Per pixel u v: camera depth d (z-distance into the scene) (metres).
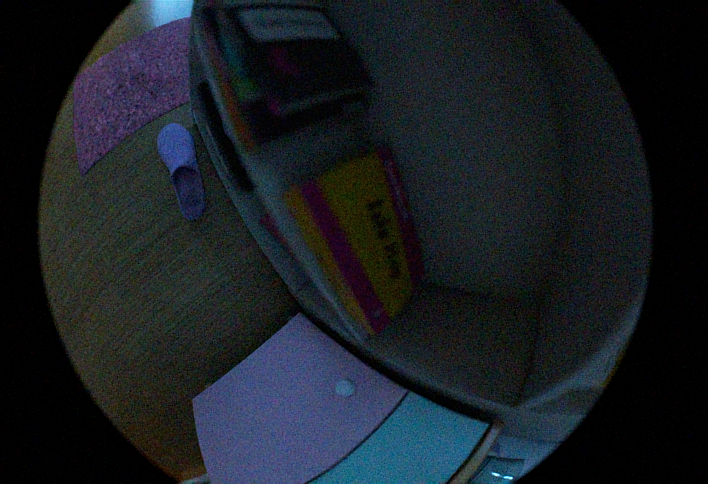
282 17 0.085
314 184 0.137
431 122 0.154
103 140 0.136
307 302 0.385
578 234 0.059
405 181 0.219
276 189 0.162
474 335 0.171
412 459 0.082
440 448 0.082
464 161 0.153
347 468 0.089
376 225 0.183
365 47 0.141
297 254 0.183
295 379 0.258
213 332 0.348
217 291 0.369
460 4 0.056
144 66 0.158
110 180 0.175
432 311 0.239
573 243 0.067
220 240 0.380
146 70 0.168
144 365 0.184
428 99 0.141
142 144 0.227
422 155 0.183
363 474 0.076
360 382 0.221
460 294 0.238
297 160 0.174
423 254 0.265
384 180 0.190
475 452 0.053
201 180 0.332
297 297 0.422
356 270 0.167
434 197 0.202
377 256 0.185
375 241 0.182
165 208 0.288
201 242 0.349
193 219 0.336
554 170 0.086
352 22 0.124
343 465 0.094
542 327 0.101
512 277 0.166
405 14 0.091
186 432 0.173
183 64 0.241
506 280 0.175
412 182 0.212
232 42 0.077
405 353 0.199
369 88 0.174
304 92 0.108
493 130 0.115
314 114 0.144
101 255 0.158
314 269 0.190
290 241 0.174
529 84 0.067
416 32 0.101
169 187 0.292
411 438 0.112
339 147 0.207
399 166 0.212
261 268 0.448
